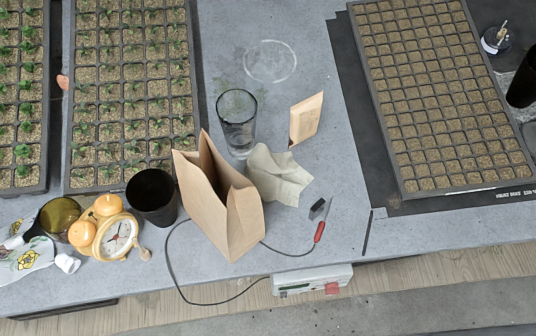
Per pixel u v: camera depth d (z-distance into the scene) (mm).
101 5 1254
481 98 1146
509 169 1068
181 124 1090
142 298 1599
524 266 1649
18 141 1089
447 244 1051
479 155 1081
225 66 1251
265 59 1261
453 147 1092
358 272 1634
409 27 1234
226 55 1265
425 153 1083
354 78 1230
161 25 1229
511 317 1777
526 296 1808
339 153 1144
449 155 1083
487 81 1164
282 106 1200
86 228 921
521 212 1083
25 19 1230
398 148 1090
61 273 1025
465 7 1258
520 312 1785
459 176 1062
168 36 1216
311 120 1055
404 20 1244
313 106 1020
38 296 1006
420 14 1253
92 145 1085
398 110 1133
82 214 959
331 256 1038
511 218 1077
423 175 1062
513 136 1101
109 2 1258
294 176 1117
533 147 1114
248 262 1032
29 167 1062
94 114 1119
